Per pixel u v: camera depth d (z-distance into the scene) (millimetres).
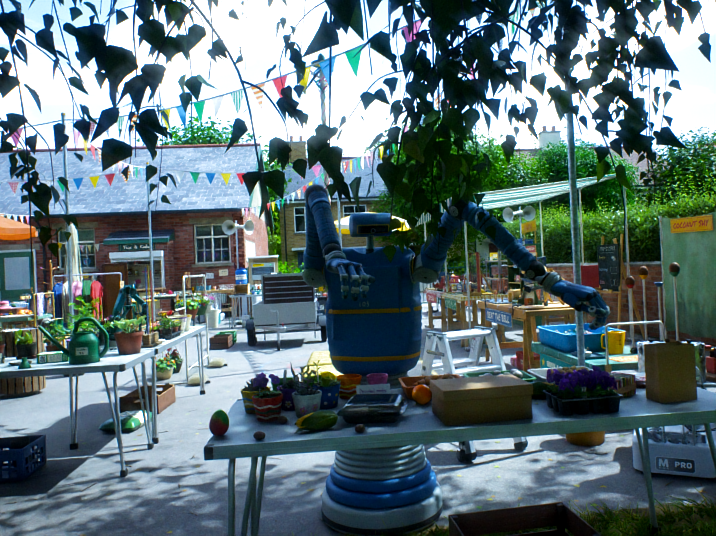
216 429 1948
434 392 2091
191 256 16673
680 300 7322
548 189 8953
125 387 6771
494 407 1997
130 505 3265
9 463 3735
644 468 2626
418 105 1476
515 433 1951
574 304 2272
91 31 776
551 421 1970
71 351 3803
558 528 2529
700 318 6951
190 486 3516
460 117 889
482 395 1987
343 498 2802
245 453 1869
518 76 1368
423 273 2861
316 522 2938
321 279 3024
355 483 2794
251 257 16455
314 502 3190
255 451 1871
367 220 2920
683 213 8775
